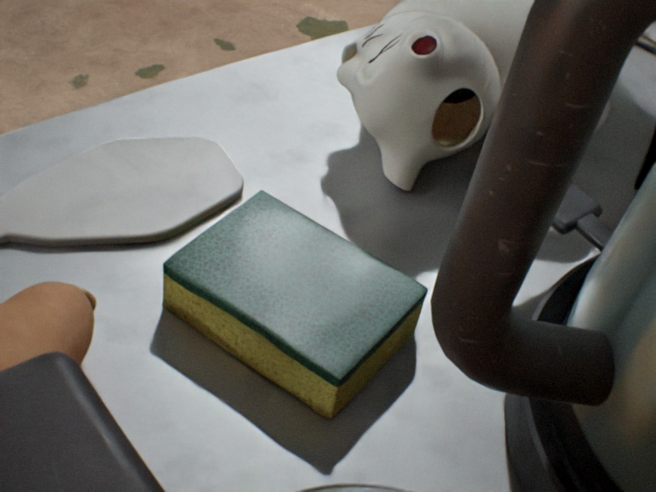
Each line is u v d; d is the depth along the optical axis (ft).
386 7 7.037
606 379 0.887
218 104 1.460
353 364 1.013
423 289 1.113
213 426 1.017
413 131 1.291
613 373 0.889
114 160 1.301
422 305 1.125
